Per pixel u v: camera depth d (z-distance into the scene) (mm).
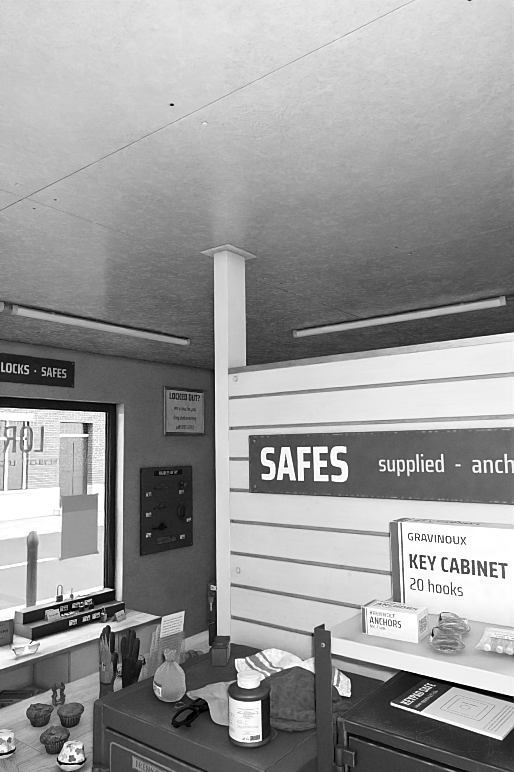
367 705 1120
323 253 2040
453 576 1218
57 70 1036
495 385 1392
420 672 988
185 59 1012
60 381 3832
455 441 1432
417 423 1506
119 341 3647
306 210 1667
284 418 1768
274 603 1741
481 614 1180
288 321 3138
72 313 2881
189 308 2814
